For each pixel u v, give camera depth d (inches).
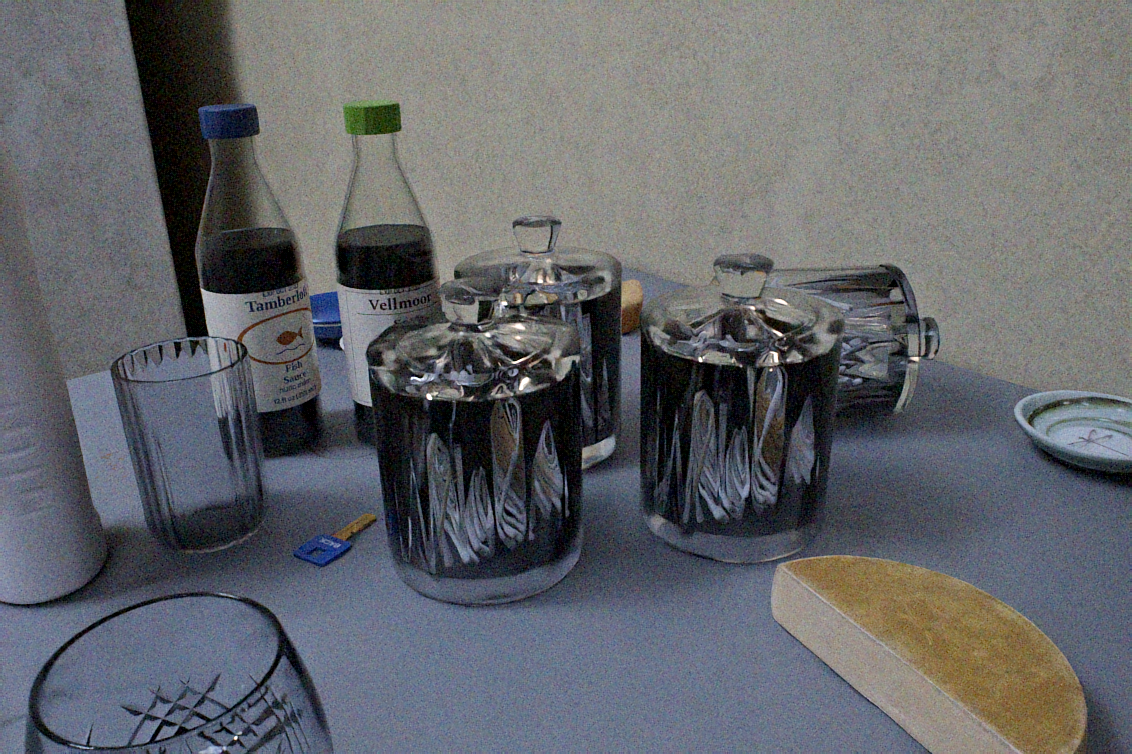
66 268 58.78
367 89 51.22
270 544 19.43
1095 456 20.48
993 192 25.74
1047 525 19.52
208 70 68.85
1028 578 17.81
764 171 31.68
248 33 61.55
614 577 18.12
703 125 33.23
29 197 56.31
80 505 17.73
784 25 29.53
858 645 14.76
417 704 14.99
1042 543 18.90
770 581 17.90
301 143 59.64
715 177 33.44
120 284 61.16
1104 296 24.19
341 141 55.26
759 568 18.30
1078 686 13.54
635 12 34.33
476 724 14.56
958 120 25.97
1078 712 13.04
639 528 19.74
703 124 33.22
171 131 79.14
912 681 13.83
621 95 36.04
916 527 19.56
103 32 56.31
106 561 18.95
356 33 50.55
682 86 33.51
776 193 31.53
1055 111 23.92
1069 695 13.35
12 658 16.20
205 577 18.37
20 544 16.96
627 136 36.38
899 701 14.17
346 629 16.79
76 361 60.77
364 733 14.42
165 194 85.16
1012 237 25.66
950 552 18.68
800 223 31.09
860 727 14.33
